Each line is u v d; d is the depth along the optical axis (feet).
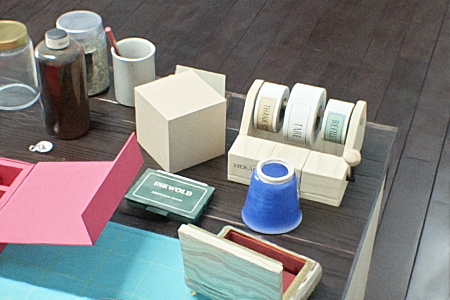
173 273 3.514
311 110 3.912
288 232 3.736
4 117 4.403
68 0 11.976
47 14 11.626
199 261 3.158
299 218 3.775
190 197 3.824
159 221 3.777
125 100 4.481
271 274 2.951
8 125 4.346
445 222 8.328
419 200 8.591
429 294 7.543
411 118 9.774
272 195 3.618
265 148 3.950
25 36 4.301
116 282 3.466
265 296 3.078
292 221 3.731
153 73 4.457
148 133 4.095
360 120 3.931
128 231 3.715
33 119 4.394
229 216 3.814
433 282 7.664
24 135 4.279
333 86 10.294
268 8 11.907
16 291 3.414
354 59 10.823
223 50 10.938
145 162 4.121
